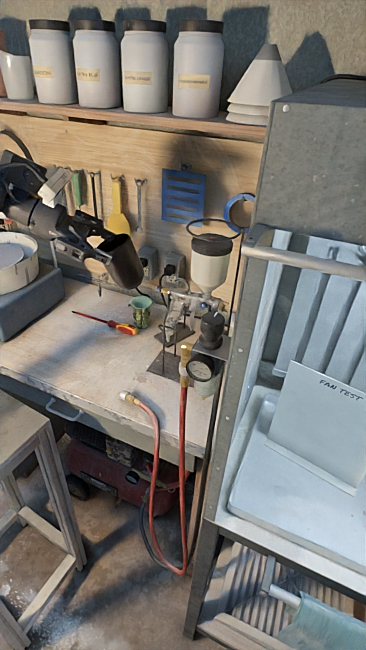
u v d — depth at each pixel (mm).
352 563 650
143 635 1228
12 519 1396
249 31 799
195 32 701
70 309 1255
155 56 763
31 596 1306
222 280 797
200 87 745
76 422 1442
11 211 672
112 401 928
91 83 832
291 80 813
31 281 1137
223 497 765
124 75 799
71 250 671
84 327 1175
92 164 1126
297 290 772
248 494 769
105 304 1287
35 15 976
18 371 1006
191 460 911
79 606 1287
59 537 1341
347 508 752
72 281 1409
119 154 1070
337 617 612
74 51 821
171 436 851
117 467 1431
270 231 363
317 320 789
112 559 1410
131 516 1544
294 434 820
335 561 674
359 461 743
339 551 685
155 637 1225
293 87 819
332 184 317
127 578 1360
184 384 666
